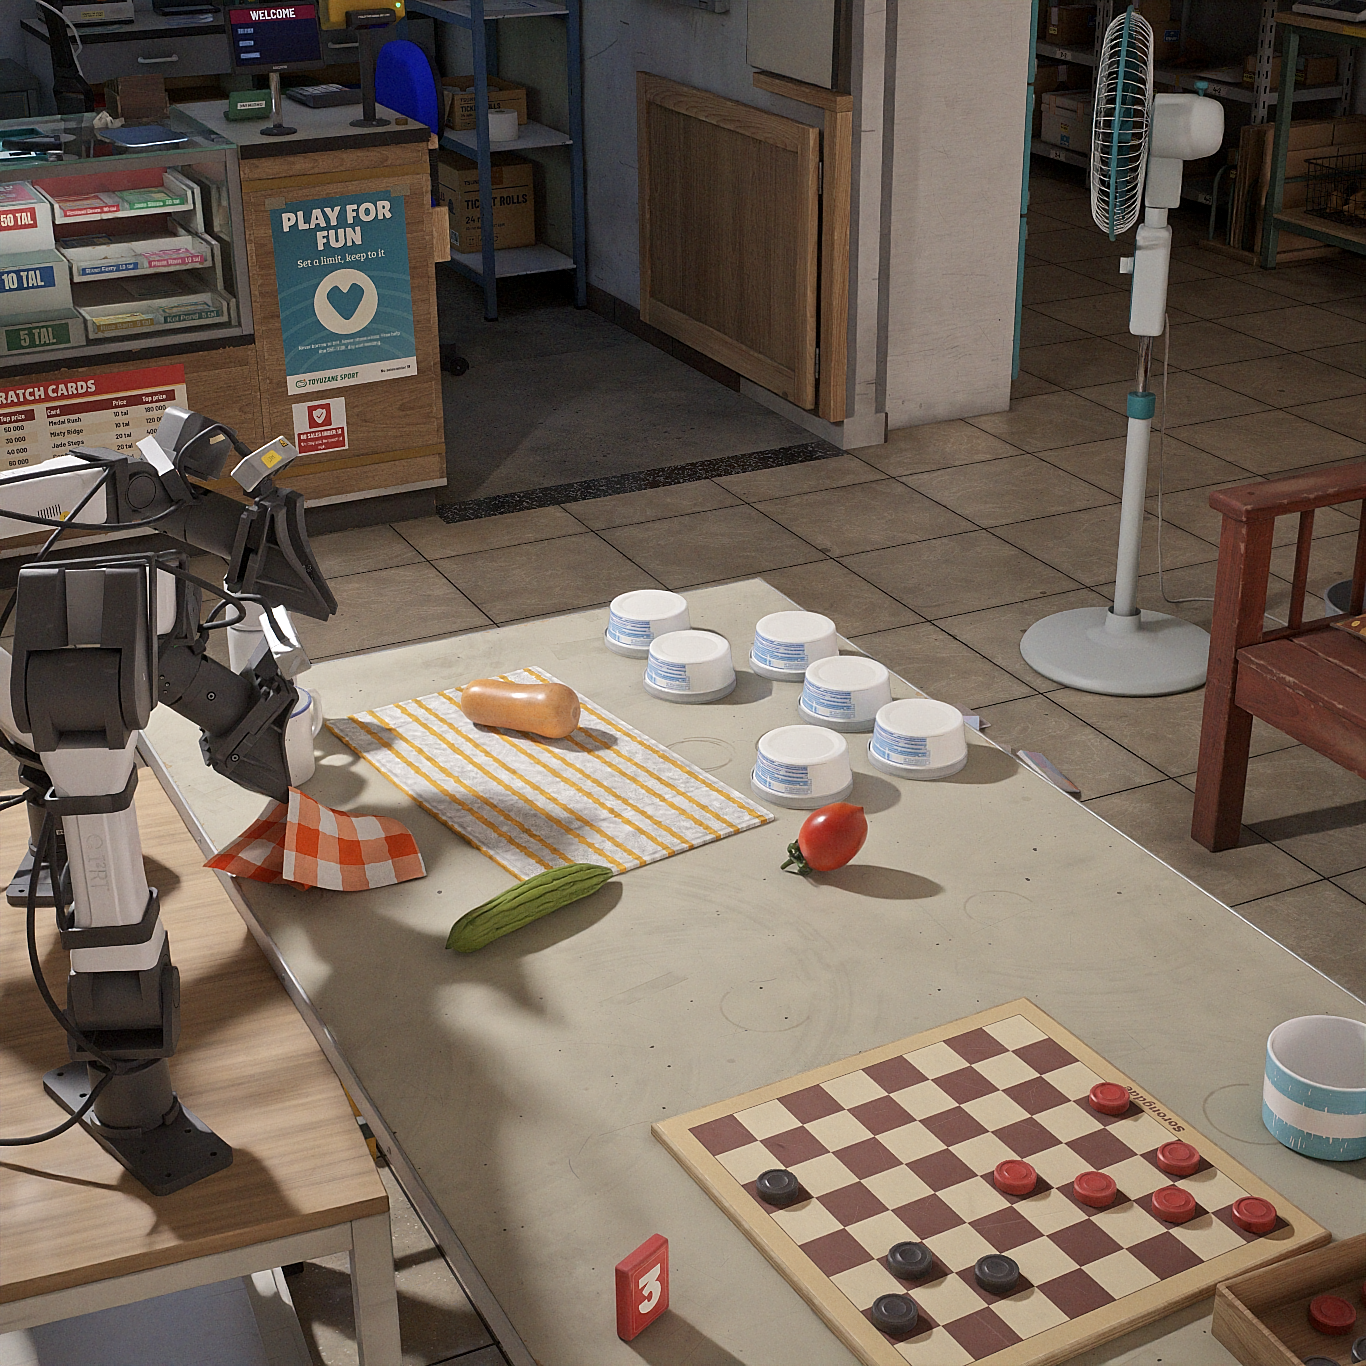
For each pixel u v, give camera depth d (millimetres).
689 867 2055
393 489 4975
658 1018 1822
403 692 2419
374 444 4913
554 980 1877
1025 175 5534
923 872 2043
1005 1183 1588
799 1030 1804
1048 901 1993
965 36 5301
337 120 4763
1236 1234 1546
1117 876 2034
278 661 1889
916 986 1864
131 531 4731
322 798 2188
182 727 2341
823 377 5422
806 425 5644
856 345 5395
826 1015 1824
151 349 4601
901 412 5629
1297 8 6785
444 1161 1647
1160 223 3935
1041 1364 1432
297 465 4848
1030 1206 1577
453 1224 1579
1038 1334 1454
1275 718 3387
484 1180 1625
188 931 2023
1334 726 3266
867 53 5107
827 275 5306
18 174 4348
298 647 1890
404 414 4919
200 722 1917
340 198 4665
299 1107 1770
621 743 2288
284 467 2128
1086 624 4345
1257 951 1911
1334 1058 1703
